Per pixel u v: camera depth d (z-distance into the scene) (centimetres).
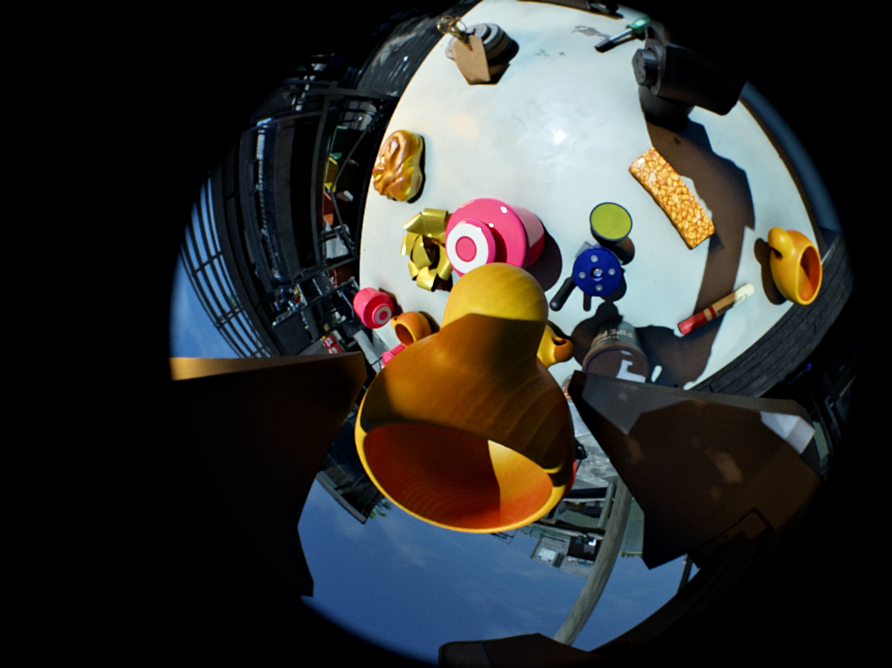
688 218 13.7
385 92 60.2
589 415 6.2
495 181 22.2
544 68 9.0
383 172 24.4
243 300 141.9
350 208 158.4
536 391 5.3
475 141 19.4
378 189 25.7
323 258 271.1
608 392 5.5
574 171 17.8
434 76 11.8
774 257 7.4
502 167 20.7
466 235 16.3
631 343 20.2
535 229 20.1
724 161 7.4
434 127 19.2
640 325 24.1
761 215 7.6
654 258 19.1
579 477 239.6
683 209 13.5
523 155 18.8
